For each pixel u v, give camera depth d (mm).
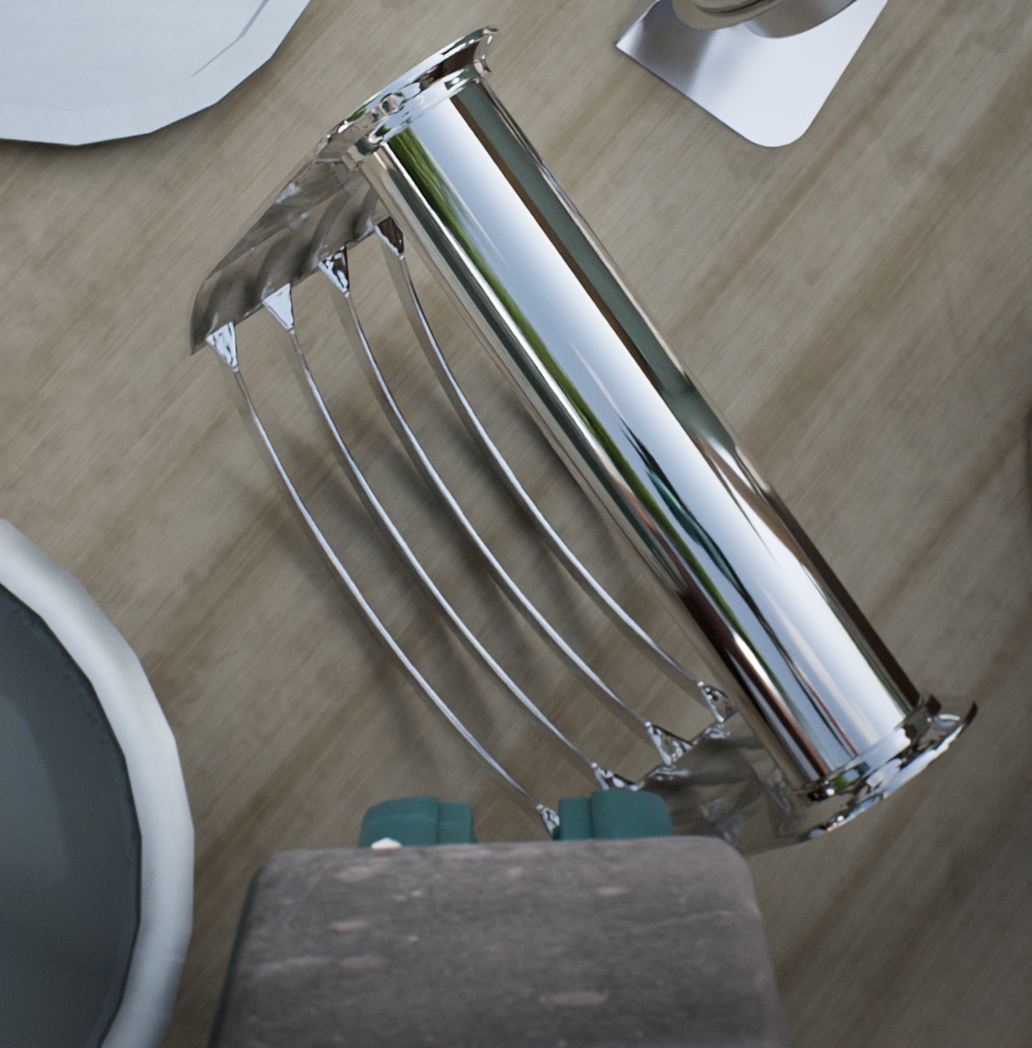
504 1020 152
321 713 488
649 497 385
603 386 386
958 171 539
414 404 505
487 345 394
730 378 519
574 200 520
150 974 361
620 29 529
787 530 388
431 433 504
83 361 493
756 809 418
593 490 391
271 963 161
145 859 364
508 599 500
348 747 487
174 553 489
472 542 496
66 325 494
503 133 392
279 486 489
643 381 386
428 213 390
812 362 523
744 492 386
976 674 516
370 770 487
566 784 494
